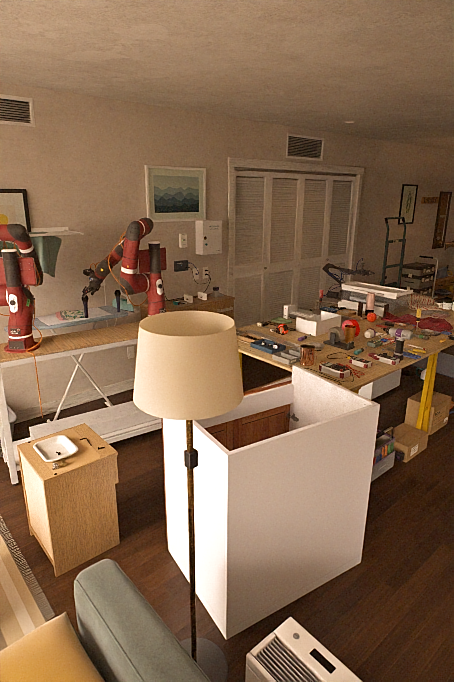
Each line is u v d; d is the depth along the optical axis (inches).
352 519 83.10
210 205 173.15
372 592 81.91
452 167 293.94
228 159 172.94
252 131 178.18
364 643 72.55
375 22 77.29
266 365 191.82
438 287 288.87
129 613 51.19
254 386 170.54
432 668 68.75
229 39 86.01
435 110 155.22
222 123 167.97
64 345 111.73
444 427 140.81
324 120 176.60
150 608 52.36
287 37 84.78
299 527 75.39
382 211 252.10
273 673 50.32
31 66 104.63
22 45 90.01
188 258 172.17
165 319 56.13
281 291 214.52
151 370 48.09
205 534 73.72
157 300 125.08
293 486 71.79
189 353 46.59
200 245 170.55
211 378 47.78
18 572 85.60
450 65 102.25
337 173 220.20
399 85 120.76
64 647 49.61
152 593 81.49
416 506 104.76
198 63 101.64
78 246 142.96
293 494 72.31
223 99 139.24
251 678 51.96
